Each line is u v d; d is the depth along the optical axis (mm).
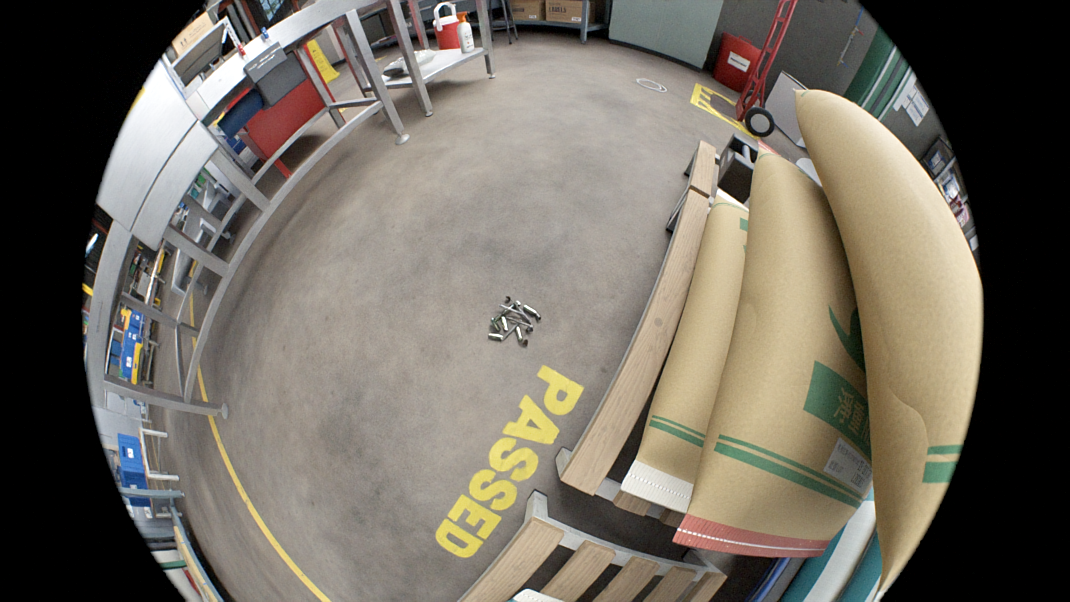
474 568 371
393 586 332
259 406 492
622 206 665
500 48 1344
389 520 409
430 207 691
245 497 358
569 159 740
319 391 516
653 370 370
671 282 419
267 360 546
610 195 680
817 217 144
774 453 108
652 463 249
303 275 644
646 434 264
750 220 240
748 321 181
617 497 314
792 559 158
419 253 636
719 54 1005
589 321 557
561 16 1281
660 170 723
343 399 510
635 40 1265
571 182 701
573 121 829
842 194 81
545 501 399
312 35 305
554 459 462
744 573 281
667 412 254
